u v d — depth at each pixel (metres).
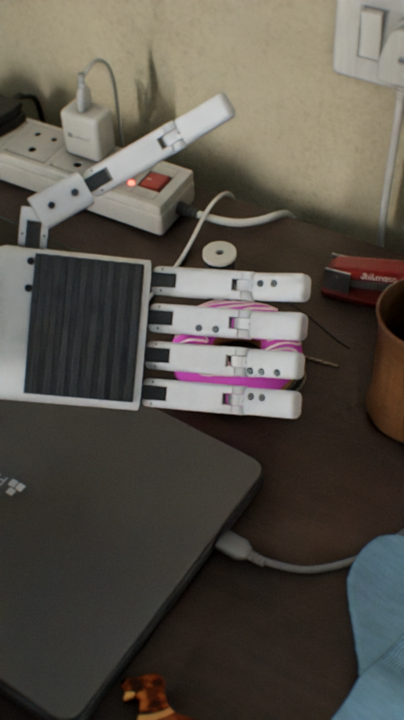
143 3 0.930
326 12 0.840
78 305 0.536
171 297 0.881
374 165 0.916
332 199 0.967
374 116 0.882
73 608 0.660
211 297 0.551
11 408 0.776
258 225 0.940
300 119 0.925
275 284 0.537
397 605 0.672
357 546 0.707
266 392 0.536
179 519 0.703
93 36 0.987
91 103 0.932
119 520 0.704
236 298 0.548
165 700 0.620
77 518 0.707
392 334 0.701
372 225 0.963
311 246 0.918
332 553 0.704
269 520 0.724
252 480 0.722
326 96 0.894
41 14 1.003
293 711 0.630
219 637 0.665
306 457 0.760
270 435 0.775
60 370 0.534
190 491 0.718
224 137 0.986
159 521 0.702
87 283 0.539
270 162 0.977
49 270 0.536
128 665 0.655
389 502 0.730
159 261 0.913
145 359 0.553
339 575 0.692
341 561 0.693
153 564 0.680
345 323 0.851
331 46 0.859
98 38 0.985
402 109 0.839
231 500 0.712
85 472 0.733
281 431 0.777
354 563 0.691
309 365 0.821
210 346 0.549
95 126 0.923
